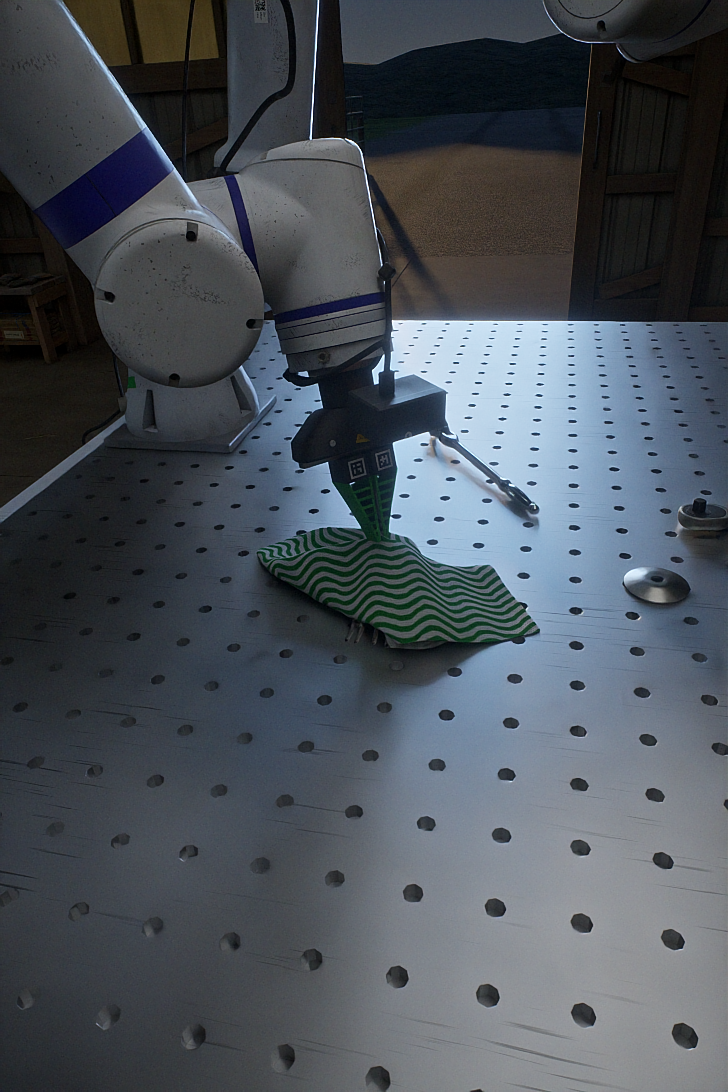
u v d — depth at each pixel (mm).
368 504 675
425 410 581
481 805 503
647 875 452
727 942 415
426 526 829
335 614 698
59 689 629
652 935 421
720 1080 358
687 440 994
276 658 648
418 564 683
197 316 438
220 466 997
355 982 408
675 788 506
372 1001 398
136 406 1048
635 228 4161
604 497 864
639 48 679
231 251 427
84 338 4872
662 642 637
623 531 804
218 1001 403
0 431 3648
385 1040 382
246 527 850
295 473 966
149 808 517
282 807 526
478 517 840
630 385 1173
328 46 3949
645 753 534
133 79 4216
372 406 563
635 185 4018
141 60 4191
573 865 461
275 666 639
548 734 555
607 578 723
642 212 4115
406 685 609
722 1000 389
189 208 448
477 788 516
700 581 711
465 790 515
